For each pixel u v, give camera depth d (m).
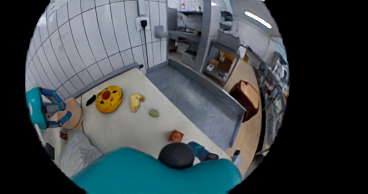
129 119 0.170
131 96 0.218
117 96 0.199
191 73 0.345
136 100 0.207
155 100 0.212
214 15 0.733
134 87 0.253
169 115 0.175
